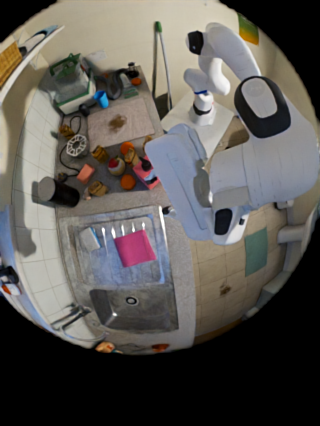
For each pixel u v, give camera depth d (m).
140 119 0.780
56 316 0.312
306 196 0.705
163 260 0.552
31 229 0.495
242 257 1.137
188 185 0.225
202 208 0.219
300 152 0.075
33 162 0.616
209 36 0.218
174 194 0.249
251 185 0.129
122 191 0.683
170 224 0.601
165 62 0.893
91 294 0.545
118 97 0.880
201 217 0.231
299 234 0.591
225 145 1.587
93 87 0.870
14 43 0.168
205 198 0.219
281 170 0.098
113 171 0.678
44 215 0.614
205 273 1.182
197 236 0.248
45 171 0.704
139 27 0.645
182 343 0.278
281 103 0.091
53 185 0.531
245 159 0.138
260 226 1.198
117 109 0.833
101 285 0.547
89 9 0.412
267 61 0.704
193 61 0.954
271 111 0.104
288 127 0.090
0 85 0.204
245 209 0.148
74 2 0.282
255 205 0.135
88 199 0.679
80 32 0.592
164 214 0.302
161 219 0.611
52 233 0.628
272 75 0.863
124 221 0.642
